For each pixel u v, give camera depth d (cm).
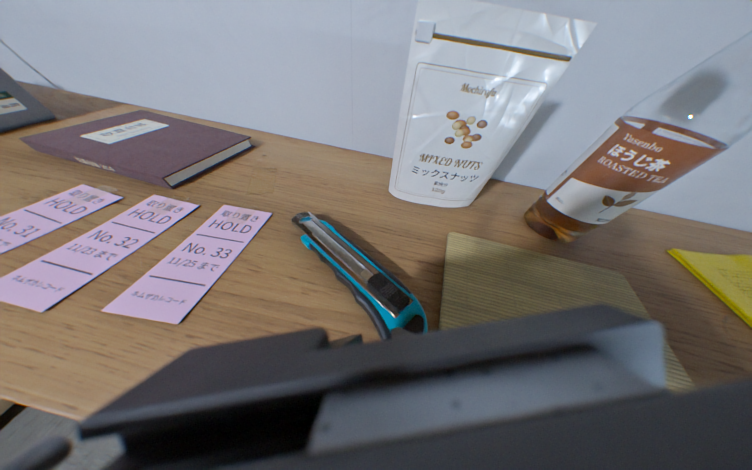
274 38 23.6
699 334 16.8
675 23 17.2
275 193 22.5
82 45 28.6
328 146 31.6
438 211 23.8
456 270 17.8
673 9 16.7
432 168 20.6
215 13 22.8
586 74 20.7
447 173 20.8
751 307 18.8
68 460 58.4
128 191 20.1
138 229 17.2
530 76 15.0
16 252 14.7
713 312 18.6
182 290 14.2
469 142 18.3
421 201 24.1
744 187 25.8
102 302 13.2
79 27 26.9
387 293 13.8
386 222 21.5
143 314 12.8
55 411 9.8
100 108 31.1
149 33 25.8
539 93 15.7
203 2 22.3
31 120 25.7
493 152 19.0
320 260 17.3
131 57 28.6
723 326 17.7
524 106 16.2
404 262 18.2
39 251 15.0
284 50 24.3
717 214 29.3
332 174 26.4
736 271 22.1
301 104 28.9
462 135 17.9
